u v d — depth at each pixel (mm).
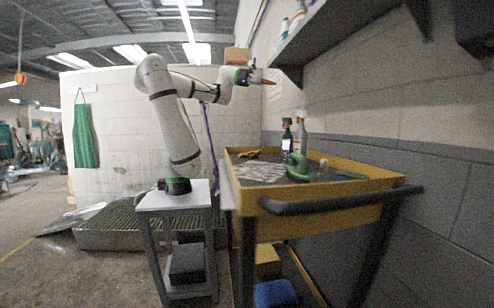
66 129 1587
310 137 959
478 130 231
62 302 670
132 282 955
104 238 1153
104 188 1826
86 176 1749
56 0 2585
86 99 1580
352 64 593
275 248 1235
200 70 1790
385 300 431
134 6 3670
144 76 521
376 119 513
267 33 1666
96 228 1209
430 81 323
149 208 669
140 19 4367
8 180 2292
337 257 707
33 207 1652
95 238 1137
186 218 1503
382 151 496
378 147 511
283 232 375
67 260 996
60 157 3161
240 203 308
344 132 679
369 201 260
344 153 683
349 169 613
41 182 2630
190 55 8236
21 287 642
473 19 154
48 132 2951
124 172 1844
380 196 266
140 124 1779
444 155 307
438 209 318
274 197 317
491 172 209
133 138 1793
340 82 677
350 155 648
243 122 2008
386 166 481
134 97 1704
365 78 540
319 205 241
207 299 911
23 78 2855
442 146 311
